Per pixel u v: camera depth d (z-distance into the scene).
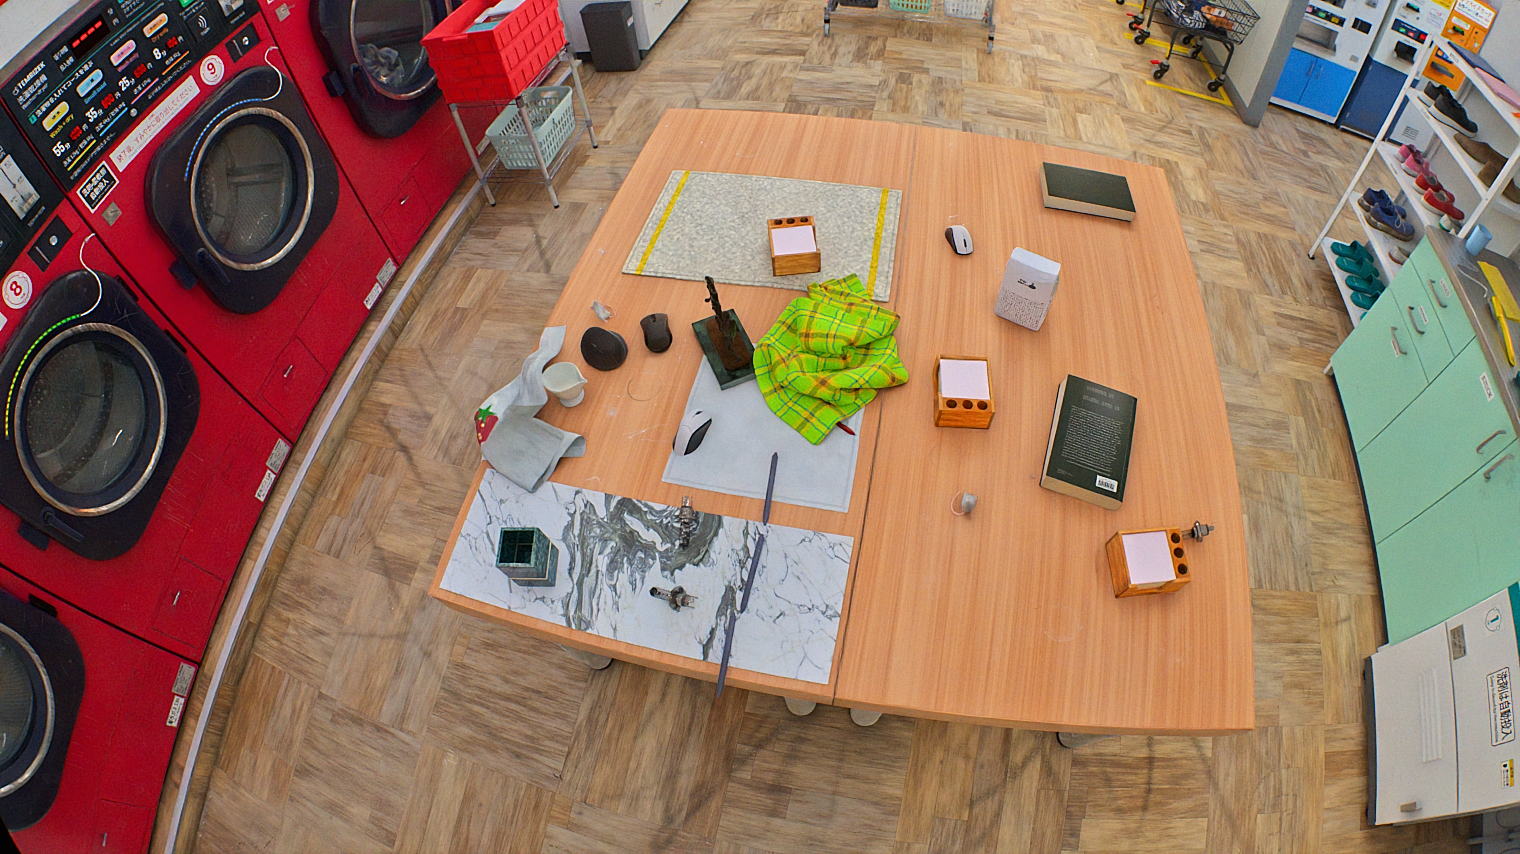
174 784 1.337
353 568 1.913
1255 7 2.880
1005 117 3.128
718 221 1.567
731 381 1.283
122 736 1.189
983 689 0.962
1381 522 1.668
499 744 1.613
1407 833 1.184
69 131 0.928
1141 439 1.193
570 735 1.634
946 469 1.182
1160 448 1.179
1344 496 1.876
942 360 1.248
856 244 1.503
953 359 1.249
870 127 1.779
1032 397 1.259
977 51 3.552
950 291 1.418
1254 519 1.869
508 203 2.906
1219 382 1.257
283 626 1.786
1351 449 1.975
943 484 1.166
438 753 1.588
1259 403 2.118
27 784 0.754
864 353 1.318
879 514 1.141
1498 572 1.069
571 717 1.663
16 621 0.843
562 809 1.515
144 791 1.225
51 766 0.857
